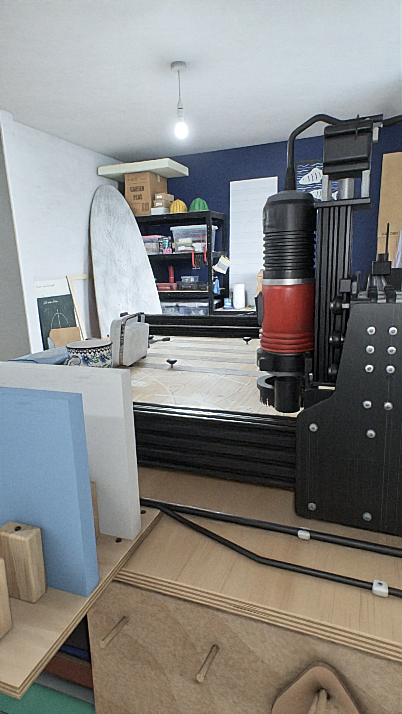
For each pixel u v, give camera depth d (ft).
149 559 1.609
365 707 1.489
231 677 1.675
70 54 7.375
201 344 4.631
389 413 1.509
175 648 1.749
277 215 1.880
